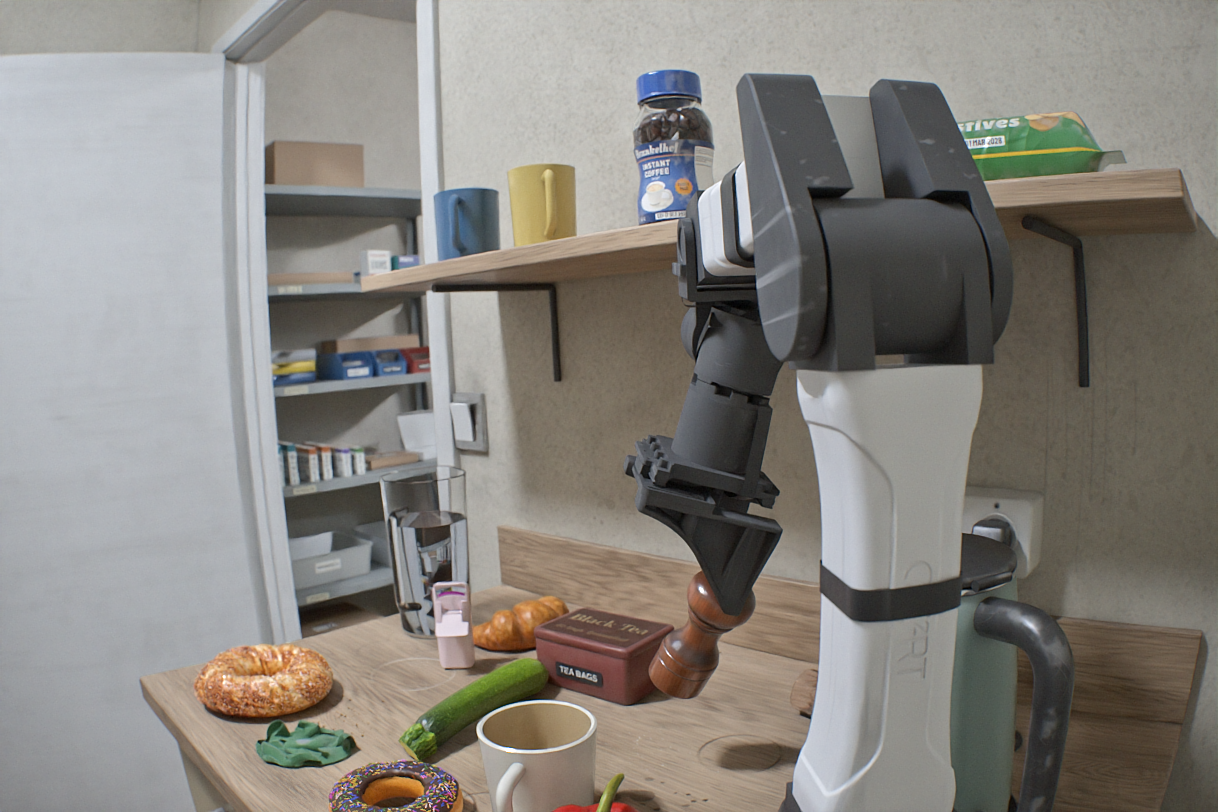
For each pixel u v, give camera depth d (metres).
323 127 2.867
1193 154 0.501
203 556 1.954
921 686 0.288
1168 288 0.538
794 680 0.795
